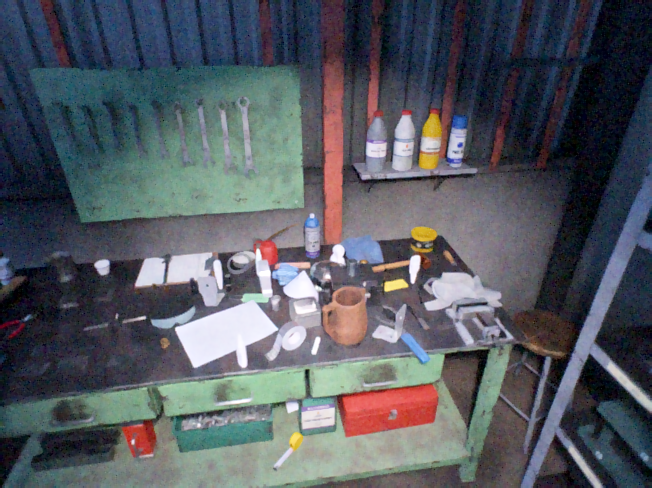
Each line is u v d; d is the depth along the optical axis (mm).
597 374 2166
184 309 1539
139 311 1531
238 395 1359
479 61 1854
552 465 1889
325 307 1278
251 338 1400
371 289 1471
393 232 2101
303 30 1689
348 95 1841
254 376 1327
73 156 1658
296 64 1610
